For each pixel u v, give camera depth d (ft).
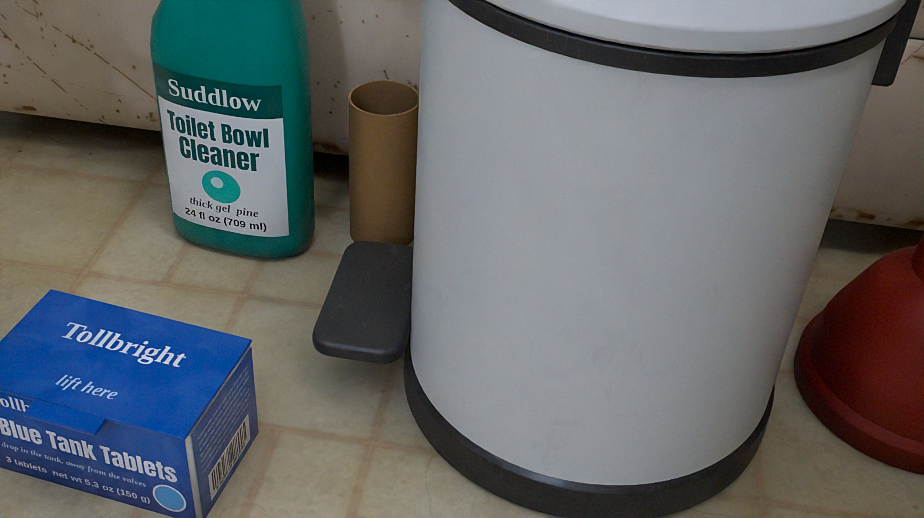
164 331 1.730
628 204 1.367
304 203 2.177
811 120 1.344
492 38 1.330
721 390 1.617
